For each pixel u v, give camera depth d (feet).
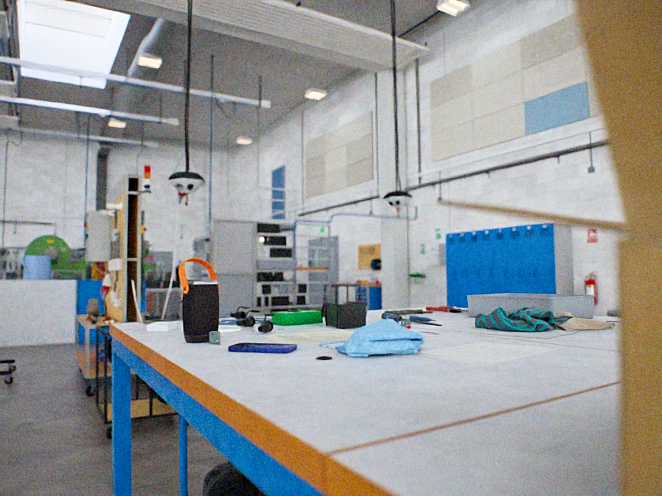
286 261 31.950
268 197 59.481
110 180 60.701
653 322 0.840
